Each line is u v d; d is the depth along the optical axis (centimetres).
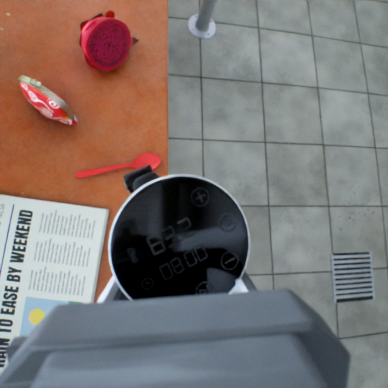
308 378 8.1
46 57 58.0
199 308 11.2
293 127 151.7
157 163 58.0
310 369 8.5
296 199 145.9
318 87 158.3
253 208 141.0
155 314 10.9
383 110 164.5
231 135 144.6
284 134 150.1
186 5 150.9
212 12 138.8
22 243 51.5
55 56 58.4
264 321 10.3
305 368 8.5
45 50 58.2
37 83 46.3
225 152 142.7
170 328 10.1
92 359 9.1
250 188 142.3
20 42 57.5
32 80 46.2
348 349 139.3
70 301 51.5
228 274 16.3
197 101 143.9
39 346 9.5
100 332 10.0
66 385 8.1
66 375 8.5
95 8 61.5
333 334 11.2
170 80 142.9
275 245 140.3
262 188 143.4
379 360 141.5
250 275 135.8
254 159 145.0
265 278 136.9
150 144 59.3
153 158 58.1
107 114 58.6
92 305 11.6
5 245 50.9
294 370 8.5
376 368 140.6
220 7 154.6
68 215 53.6
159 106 60.9
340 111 158.7
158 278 15.4
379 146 160.2
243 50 153.1
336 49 164.8
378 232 151.9
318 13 166.5
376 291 146.7
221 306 11.3
